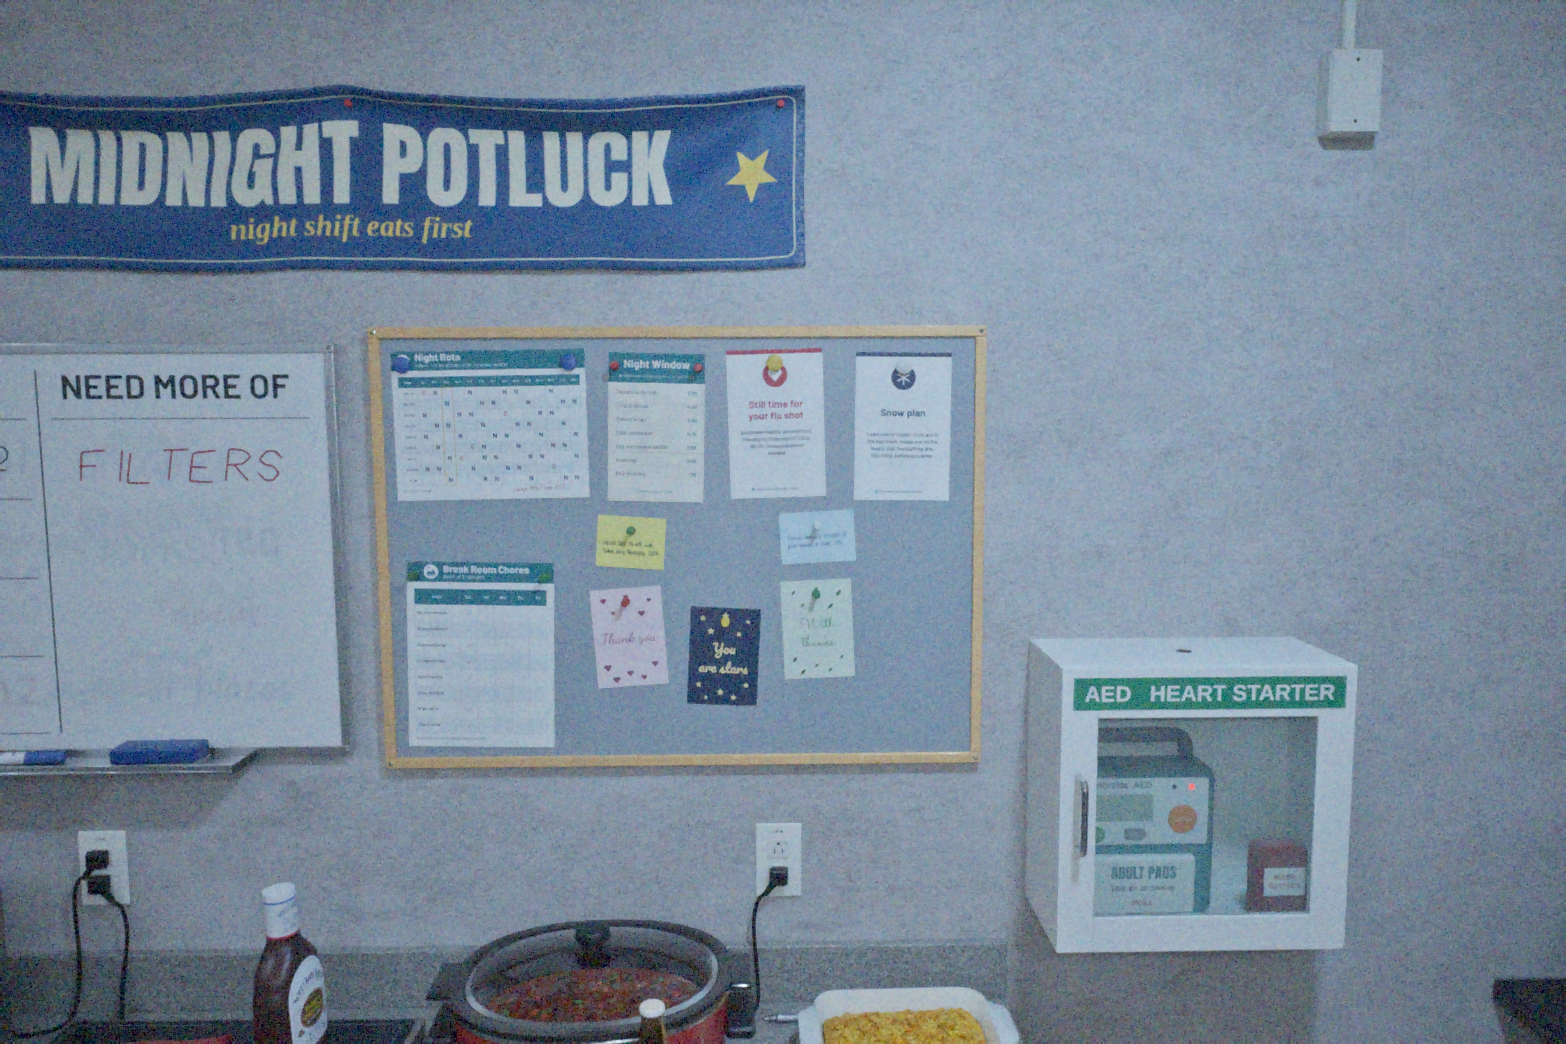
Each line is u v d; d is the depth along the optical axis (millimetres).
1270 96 1555
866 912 1665
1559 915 1687
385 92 1498
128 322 1555
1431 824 1669
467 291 1560
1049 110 1551
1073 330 1583
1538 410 1608
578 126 1519
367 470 1583
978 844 1657
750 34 1532
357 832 1636
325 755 1624
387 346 1555
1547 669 1648
